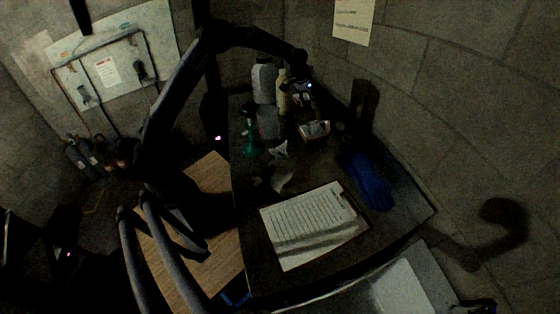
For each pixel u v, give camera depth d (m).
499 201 0.209
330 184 0.590
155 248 0.479
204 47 0.290
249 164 0.661
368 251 0.414
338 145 0.747
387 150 0.595
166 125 0.323
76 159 1.224
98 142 1.313
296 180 0.598
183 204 0.438
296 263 0.398
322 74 0.985
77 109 1.060
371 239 0.441
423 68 0.363
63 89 0.855
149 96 1.423
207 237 0.544
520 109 0.150
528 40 0.102
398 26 0.386
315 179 0.612
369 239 0.441
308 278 0.371
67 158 1.197
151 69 1.225
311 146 0.740
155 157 0.330
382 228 0.463
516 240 0.161
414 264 0.392
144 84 1.303
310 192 0.567
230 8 1.159
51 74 0.701
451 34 0.245
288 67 1.599
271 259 0.409
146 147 0.310
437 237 0.393
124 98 1.296
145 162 0.314
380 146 0.622
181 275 0.100
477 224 0.262
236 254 0.509
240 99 1.076
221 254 0.504
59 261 0.624
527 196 0.148
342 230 0.465
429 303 0.296
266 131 0.815
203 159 0.833
